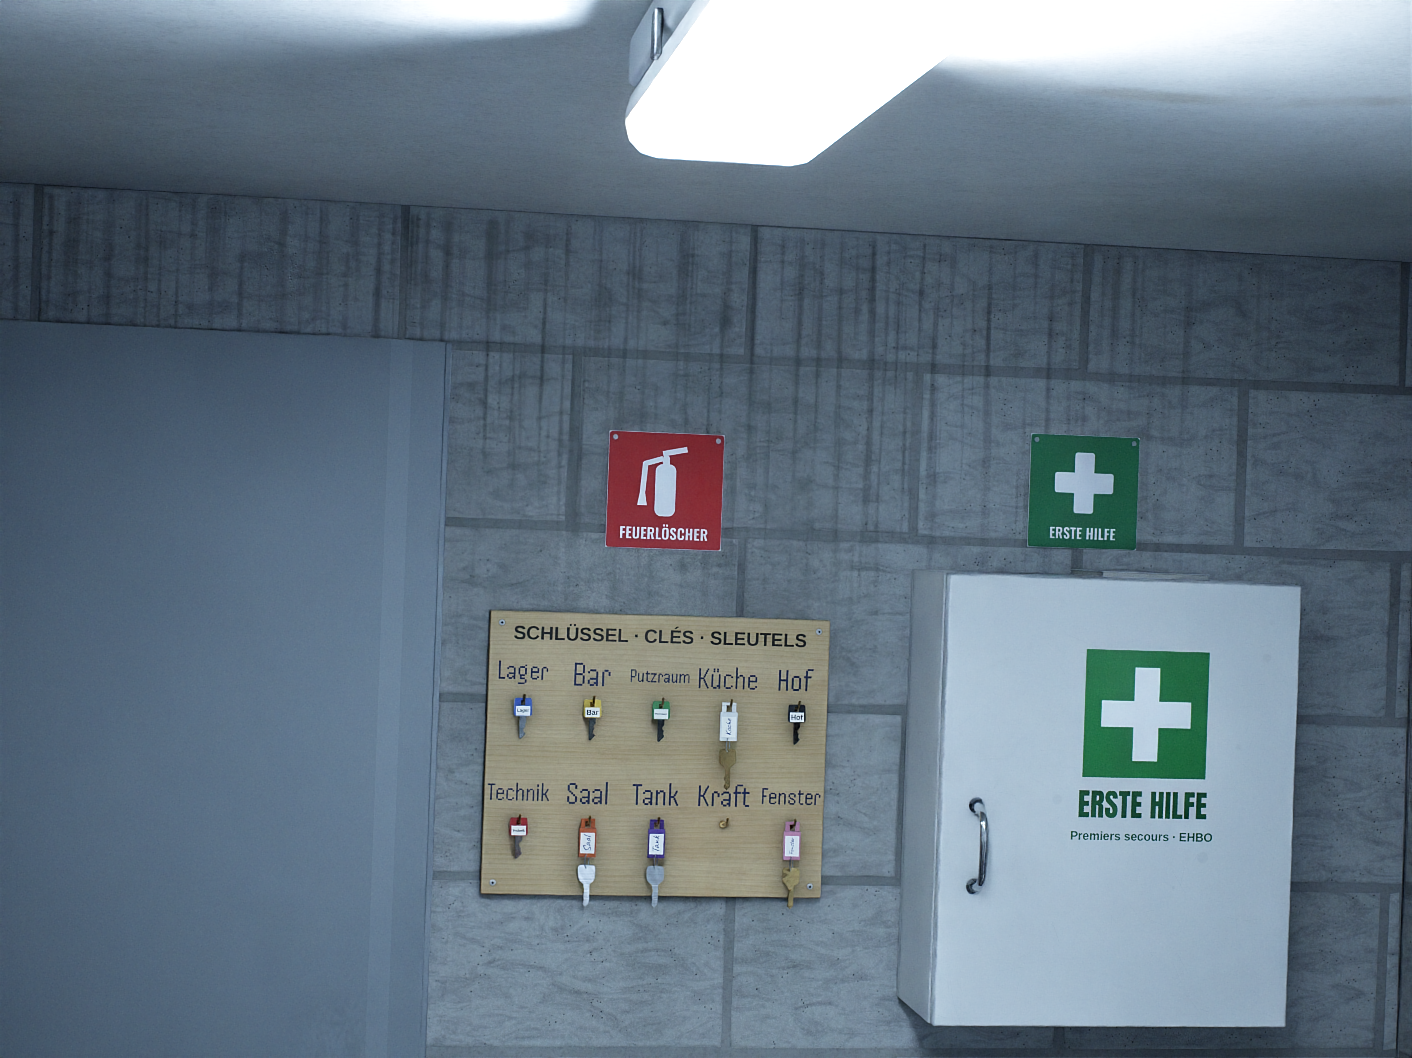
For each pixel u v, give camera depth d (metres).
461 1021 2.980
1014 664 2.894
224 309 2.932
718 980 3.032
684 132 1.729
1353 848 3.166
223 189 2.888
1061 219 2.883
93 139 2.531
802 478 3.046
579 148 2.472
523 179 2.711
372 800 2.813
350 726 2.808
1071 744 2.906
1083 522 3.103
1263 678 2.944
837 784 3.055
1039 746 2.900
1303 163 2.400
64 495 2.744
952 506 3.077
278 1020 2.793
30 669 2.738
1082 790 2.908
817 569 3.049
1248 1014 2.942
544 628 2.975
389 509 2.816
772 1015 3.043
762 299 3.037
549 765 2.976
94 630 2.751
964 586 2.884
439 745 2.974
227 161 2.655
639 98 1.768
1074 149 2.365
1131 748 2.917
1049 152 2.389
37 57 2.078
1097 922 2.912
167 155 2.626
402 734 2.819
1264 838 2.945
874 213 2.890
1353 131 2.207
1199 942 2.932
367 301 2.959
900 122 2.247
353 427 2.807
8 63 2.111
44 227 2.898
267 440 2.788
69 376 2.745
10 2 1.853
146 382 2.761
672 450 3.018
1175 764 2.926
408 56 2.012
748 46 1.416
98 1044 2.754
